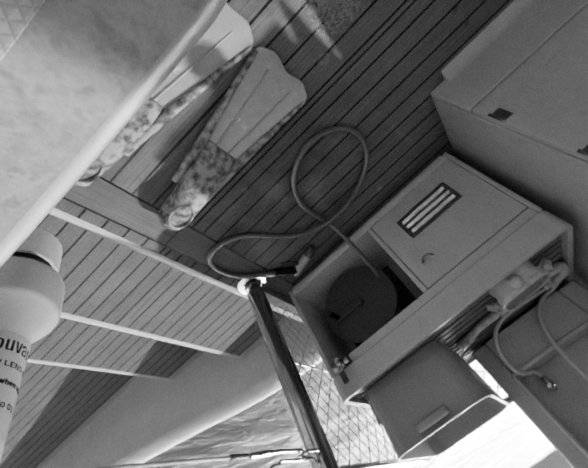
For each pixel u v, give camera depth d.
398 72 0.893
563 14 0.825
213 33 0.663
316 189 1.030
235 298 1.569
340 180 1.047
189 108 0.740
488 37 0.926
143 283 1.299
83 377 2.204
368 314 1.090
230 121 0.785
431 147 1.118
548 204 0.906
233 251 1.050
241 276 1.111
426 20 0.835
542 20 0.854
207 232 0.966
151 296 1.356
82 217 0.794
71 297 1.209
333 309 1.179
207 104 0.750
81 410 2.404
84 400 2.350
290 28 0.722
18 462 2.480
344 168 1.023
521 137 0.767
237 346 1.818
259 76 0.749
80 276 1.171
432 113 1.028
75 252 1.108
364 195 1.131
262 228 1.040
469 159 1.110
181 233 0.932
